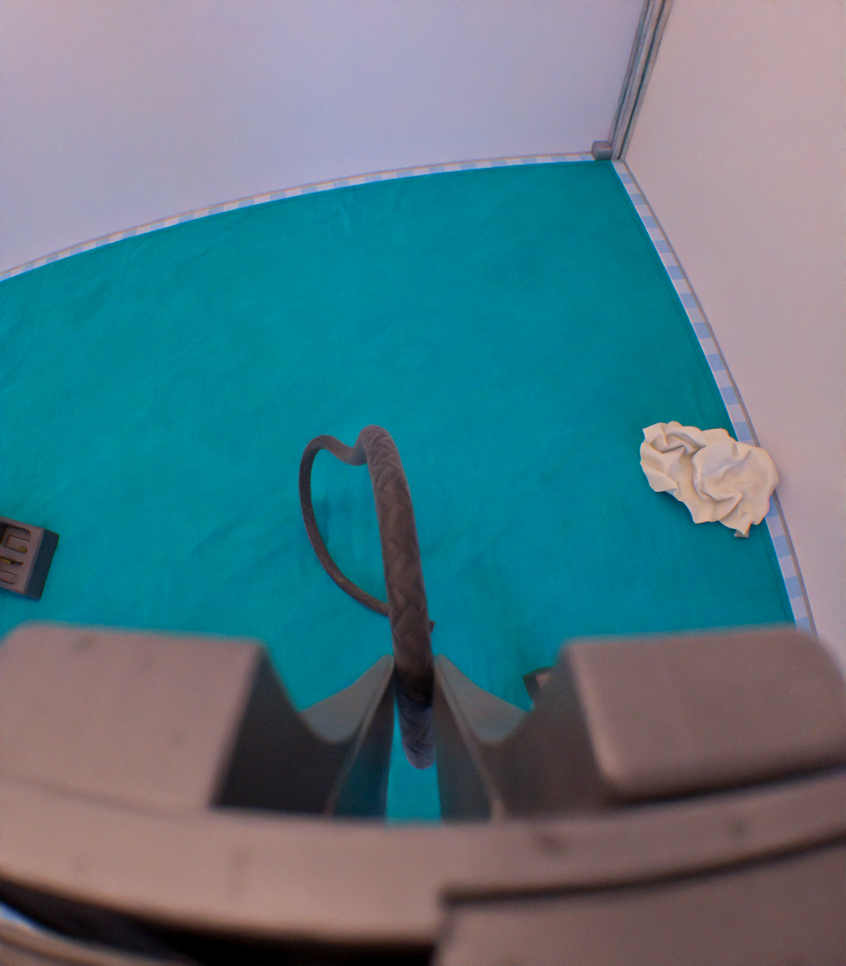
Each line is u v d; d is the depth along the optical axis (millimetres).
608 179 570
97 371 517
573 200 559
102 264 566
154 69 407
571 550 437
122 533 460
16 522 442
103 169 497
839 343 330
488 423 476
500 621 422
